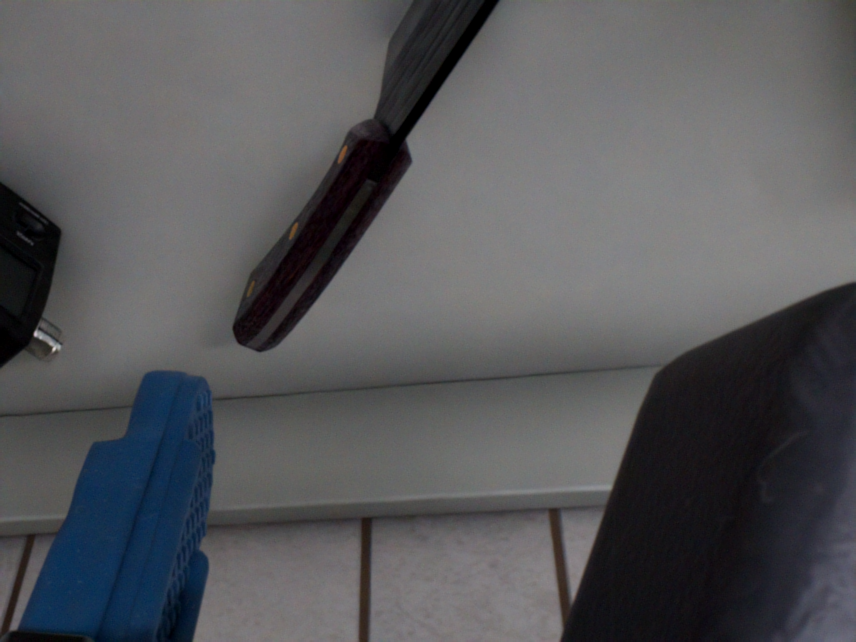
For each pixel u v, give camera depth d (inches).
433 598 19.64
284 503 21.22
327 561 20.72
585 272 20.59
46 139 20.48
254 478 21.82
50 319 23.01
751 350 2.03
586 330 21.35
